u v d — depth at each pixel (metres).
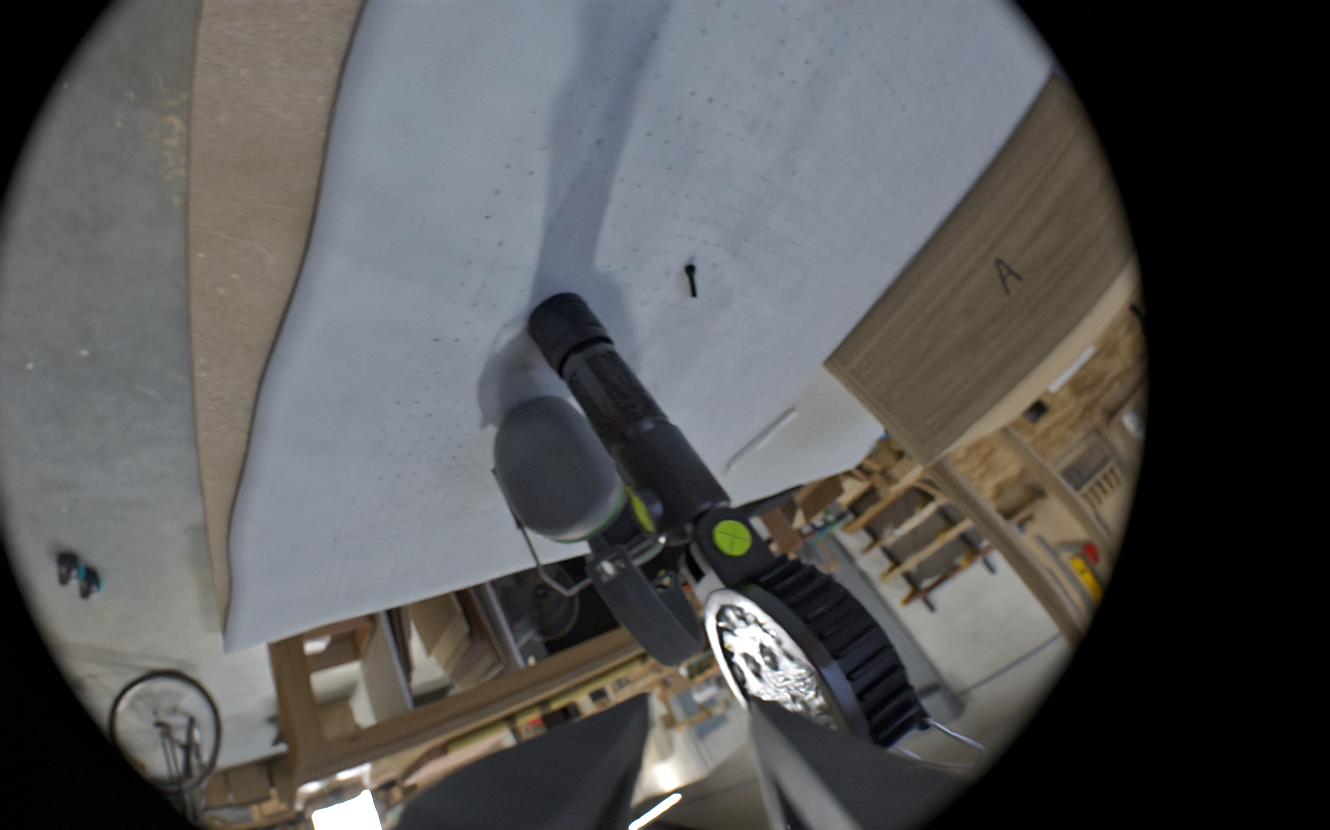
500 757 0.076
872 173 0.396
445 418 0.376
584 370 0.298
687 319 0.427
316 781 1.386
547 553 0.683
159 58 0.765
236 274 0.229
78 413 1.155
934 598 6.531
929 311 0.539
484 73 0.213
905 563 6.459
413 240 0.257
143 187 0.900
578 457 0.350
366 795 3.641
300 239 0.233
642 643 0.339
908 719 0.168
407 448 0.381
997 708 5.662
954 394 0.520
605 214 0.303
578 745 0.083
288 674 1.606
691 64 0.254
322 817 3.408
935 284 0.533
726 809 9.359
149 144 0.854
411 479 0.414
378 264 0.258
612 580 0.332
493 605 2.163
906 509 6.889
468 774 0.069
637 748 0.103
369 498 0.406
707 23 0.240
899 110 0.353
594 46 0.225
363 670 2.250
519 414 0.382
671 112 0.271
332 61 0.186
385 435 0.358
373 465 0.377
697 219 0.343
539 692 1.883
